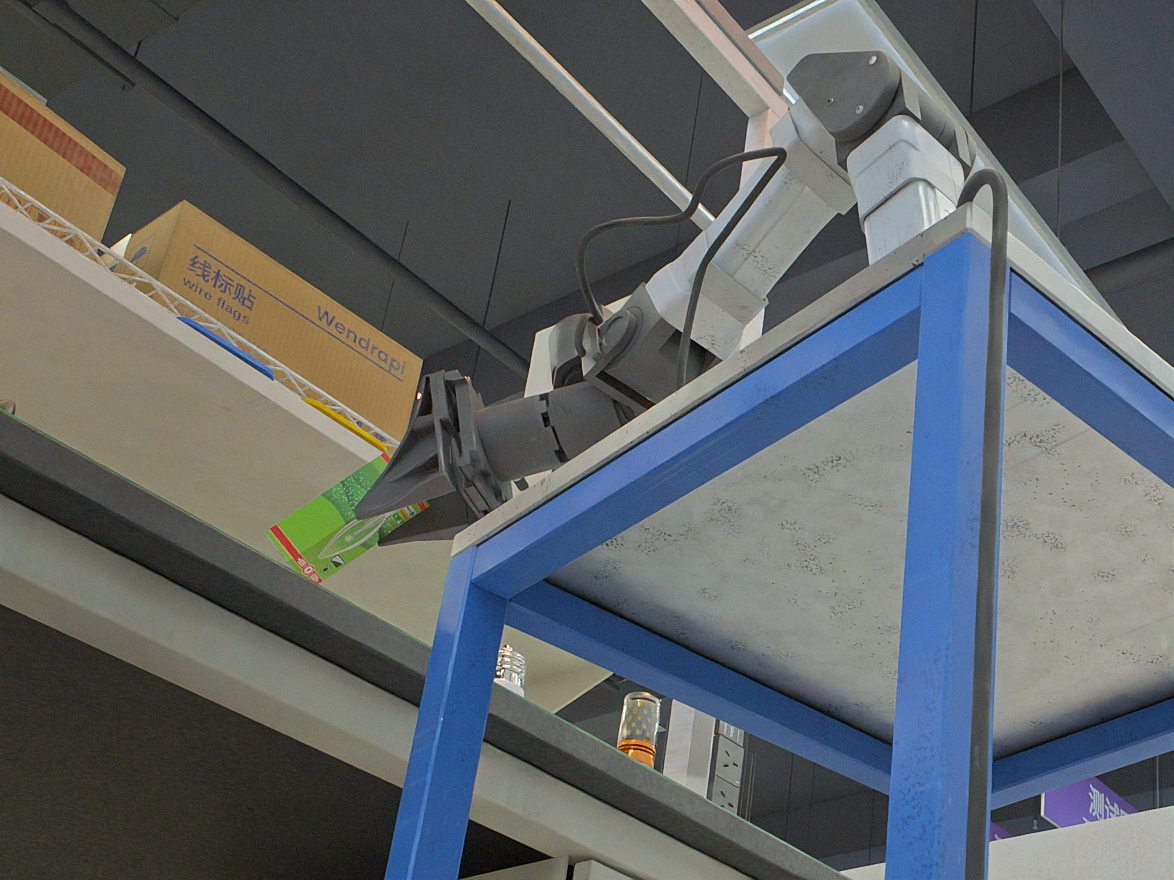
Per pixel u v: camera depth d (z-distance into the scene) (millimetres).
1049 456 775
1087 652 949
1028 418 749
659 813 1187
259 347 2029
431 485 1183
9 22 4986
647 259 7339
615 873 1170
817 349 689
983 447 565
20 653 988
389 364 2200
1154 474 744
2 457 801
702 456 741
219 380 1470
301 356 2080
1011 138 6334
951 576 571
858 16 3259
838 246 6640
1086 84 6226
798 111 1131
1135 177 6159
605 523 794
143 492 862
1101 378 688
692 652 958
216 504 1655
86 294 1369
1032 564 863
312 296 2116
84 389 1488
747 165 2310
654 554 865
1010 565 865
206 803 1195
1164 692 992
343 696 986
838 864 12802
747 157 1104
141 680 1016
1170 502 807
